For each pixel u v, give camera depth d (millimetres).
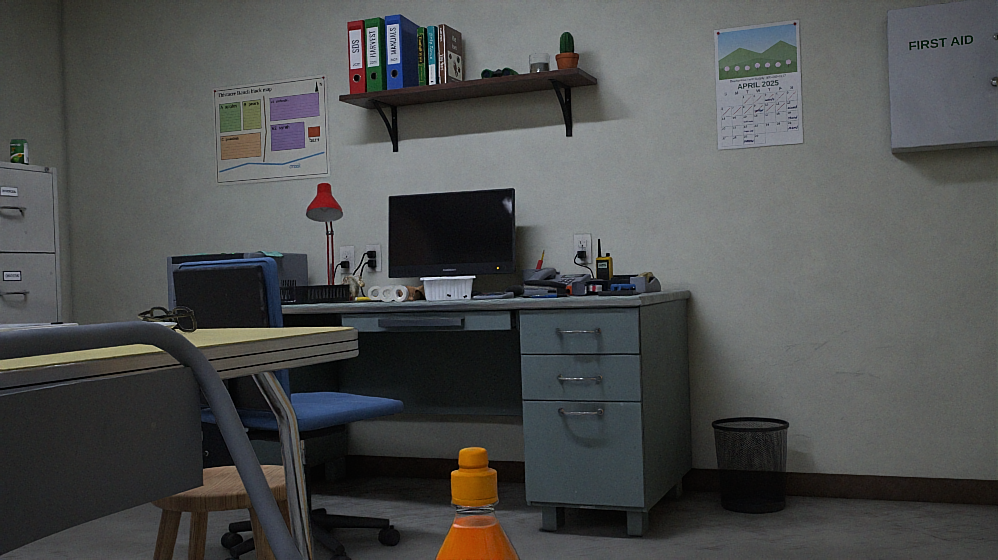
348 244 4219
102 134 4711
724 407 3637
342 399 3064
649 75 3719
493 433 3984
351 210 4210
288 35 4312
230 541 3061
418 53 3854
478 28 3976
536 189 3896
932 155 3360
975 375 3323
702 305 3661
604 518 3314
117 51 4668
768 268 3569
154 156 4597
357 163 4195
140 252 4638
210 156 4479
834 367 3491
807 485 3526
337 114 4227
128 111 4650
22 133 4562
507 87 3790
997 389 3299
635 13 3735
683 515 3318
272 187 4357
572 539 3064
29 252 3824
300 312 3418
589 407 3047
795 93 3521
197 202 4510
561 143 3854
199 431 984
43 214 3881
